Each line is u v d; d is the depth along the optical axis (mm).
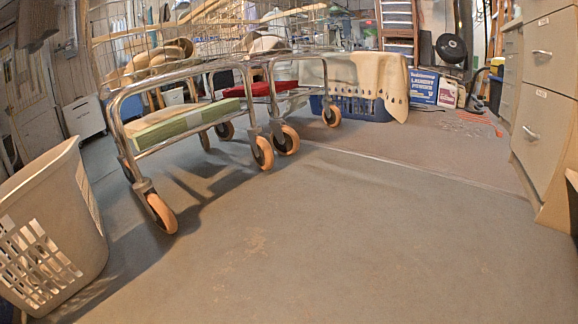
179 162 898
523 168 458
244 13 3200
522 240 281
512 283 213
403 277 323
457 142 807
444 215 437
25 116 1022
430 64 1661
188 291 339
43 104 1228
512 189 447
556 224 235
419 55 1775
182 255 423
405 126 1033
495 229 346
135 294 317
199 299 325
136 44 612
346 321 273
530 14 213
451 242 361
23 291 131
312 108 1326
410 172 632
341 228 463
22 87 744
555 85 196
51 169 214
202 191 660
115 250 425
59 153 458
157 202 423
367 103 1083
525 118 416
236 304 318
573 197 177
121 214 571
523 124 435
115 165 1005
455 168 616
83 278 298
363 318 272
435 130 960
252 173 733
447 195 500
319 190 605
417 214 461
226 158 871
